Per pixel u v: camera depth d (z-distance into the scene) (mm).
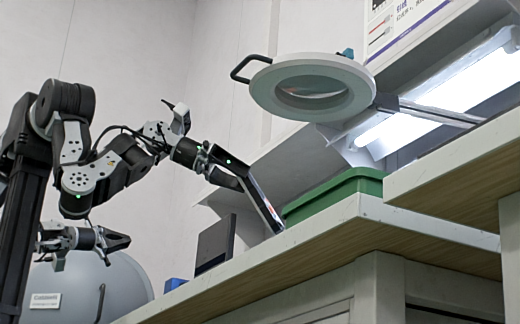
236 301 1064
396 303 811
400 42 2248
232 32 3559
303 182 2469
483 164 618
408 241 797
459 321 900
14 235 1544
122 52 3864
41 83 3596
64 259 1864
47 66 3641
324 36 2701
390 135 2013
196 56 3948
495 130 595
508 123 585
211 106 3548
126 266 2860
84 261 2775
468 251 814
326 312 885
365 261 833
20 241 1539
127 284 2781
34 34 3666
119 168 1438
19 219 1552
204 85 3715
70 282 2694
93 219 3488
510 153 597
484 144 603
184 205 3519
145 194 3655
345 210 759
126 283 2780
